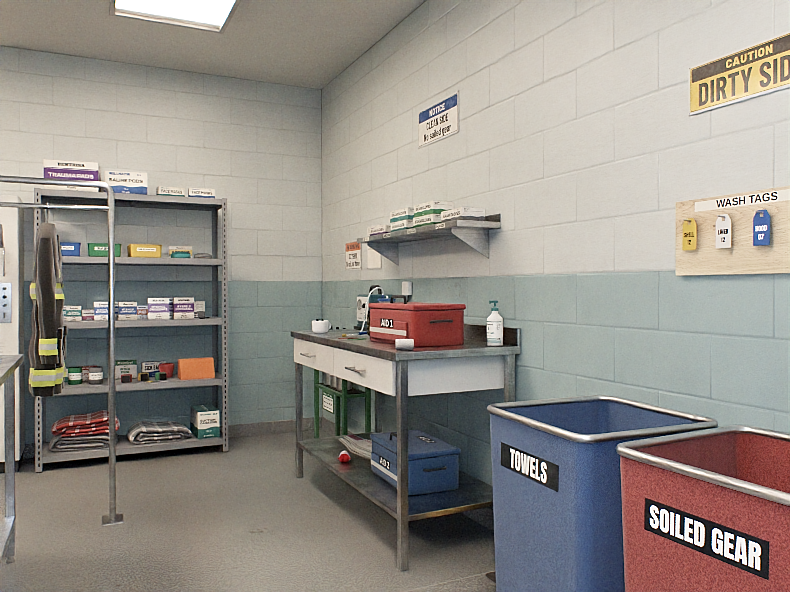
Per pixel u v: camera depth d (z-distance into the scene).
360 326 4.032
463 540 2.961
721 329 1.968
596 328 2.451
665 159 2.156
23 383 4.328
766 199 1.818
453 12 3.394
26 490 3.713
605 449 1.726
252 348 5.068
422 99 3.712
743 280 1.902
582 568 1.726
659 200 2.180
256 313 5.081
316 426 4.857
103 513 3.329
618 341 2.350
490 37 3.085
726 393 1.954
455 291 3.388
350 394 4.369
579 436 1.710
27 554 2.818
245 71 4.861
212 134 4.931
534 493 1.908
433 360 2.743
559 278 2.643
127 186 4.365
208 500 3.529
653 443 1.656
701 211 2.011
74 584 2.531
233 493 3.648
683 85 2.089
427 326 2.851
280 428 5.161
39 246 2.905
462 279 3.325
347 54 4.513
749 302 1.885
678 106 2.107
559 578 1.806
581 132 2.521
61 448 4.188
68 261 4.136
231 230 4.995
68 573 2.629
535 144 2.779
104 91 4.606
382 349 2.747
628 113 2.302
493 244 3.070
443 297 3.503
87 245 4.562
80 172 4.212
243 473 4.042
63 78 4.493
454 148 3.391
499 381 2.889
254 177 5.071
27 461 4.337
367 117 4.440
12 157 4.363
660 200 2.176
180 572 2.635
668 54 2.142
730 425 1.816
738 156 1.914
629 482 1.561
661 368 2.174
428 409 3.664
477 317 3.203
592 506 1.716
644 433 1.762
